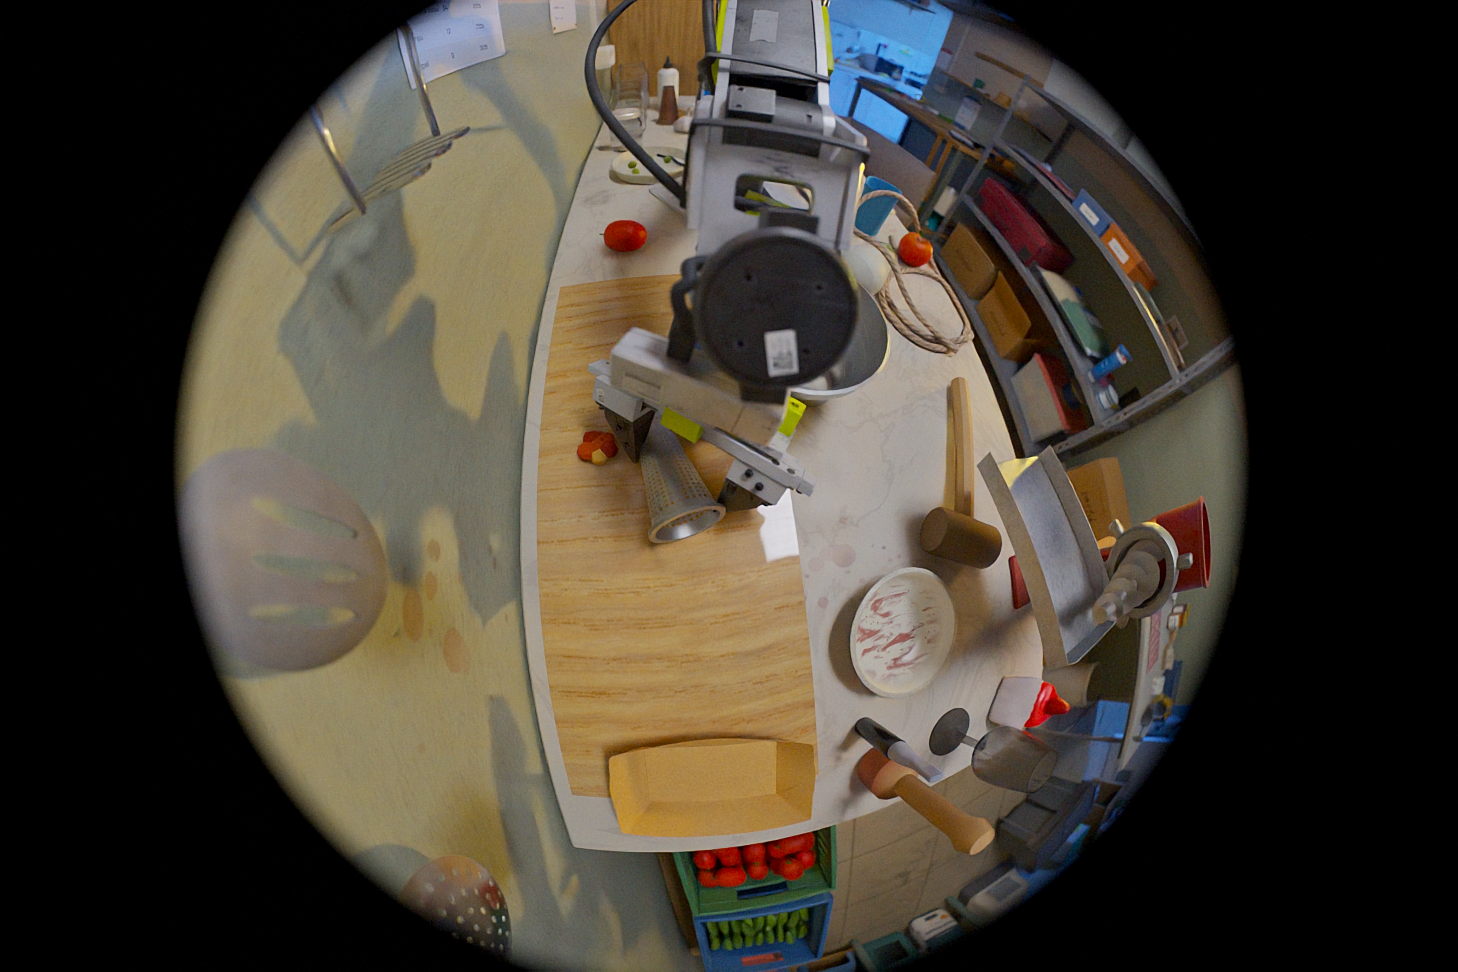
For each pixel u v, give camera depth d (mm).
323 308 85
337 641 55
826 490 349
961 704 278
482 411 269
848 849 784
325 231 69
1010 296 1186
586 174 523
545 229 396
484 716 188
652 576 312
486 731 182
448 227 181
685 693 279
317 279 75
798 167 113
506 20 100
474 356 252
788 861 374
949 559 308
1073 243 910
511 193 274
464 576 217
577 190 500
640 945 166
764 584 316
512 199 279
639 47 551
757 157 111
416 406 176
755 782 250
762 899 314
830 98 2241
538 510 323
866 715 277
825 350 122
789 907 293
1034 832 462
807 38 95
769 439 174
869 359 315
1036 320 1269
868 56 1762
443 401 209
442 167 147
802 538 332
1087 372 877
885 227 516
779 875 387
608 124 131
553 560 309
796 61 104
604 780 242
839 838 812
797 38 95
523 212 315
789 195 506
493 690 213
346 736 63
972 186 1475
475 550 239
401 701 113
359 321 114
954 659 296
